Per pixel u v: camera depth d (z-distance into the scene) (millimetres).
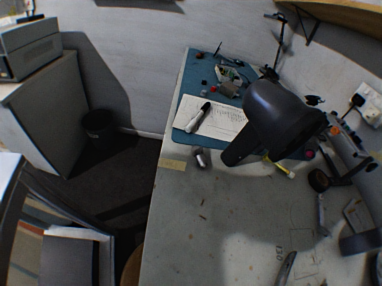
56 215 714
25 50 419
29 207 664
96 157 1118
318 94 542
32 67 492
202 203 216
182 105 378
